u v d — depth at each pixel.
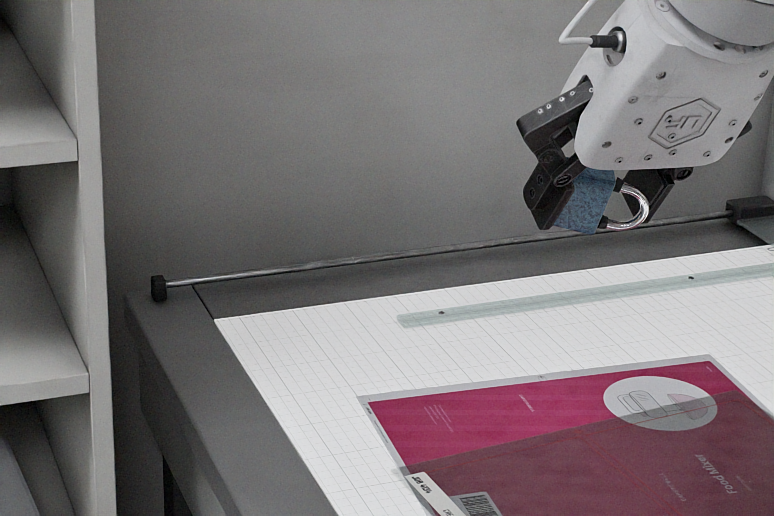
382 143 1.547
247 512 1.096
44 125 1.068
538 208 0.910
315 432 1.203
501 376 1.299
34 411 1.421
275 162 1.512
